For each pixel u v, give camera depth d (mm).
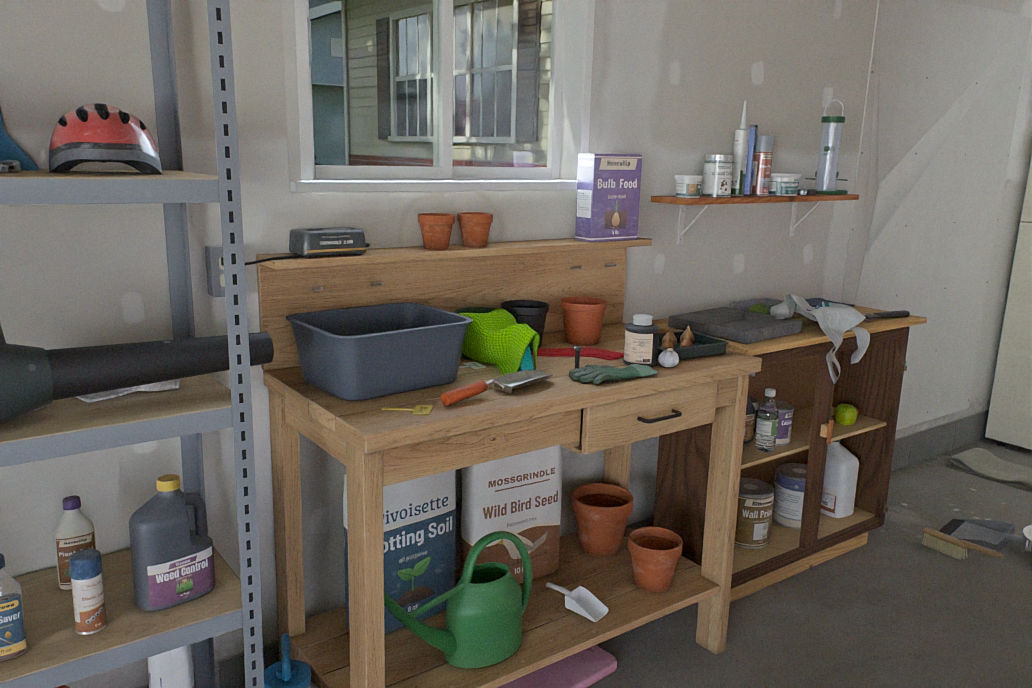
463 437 1775
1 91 1630
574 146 2510
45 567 1846
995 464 4038
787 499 3026
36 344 1748
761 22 2834
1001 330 4331
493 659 2021
